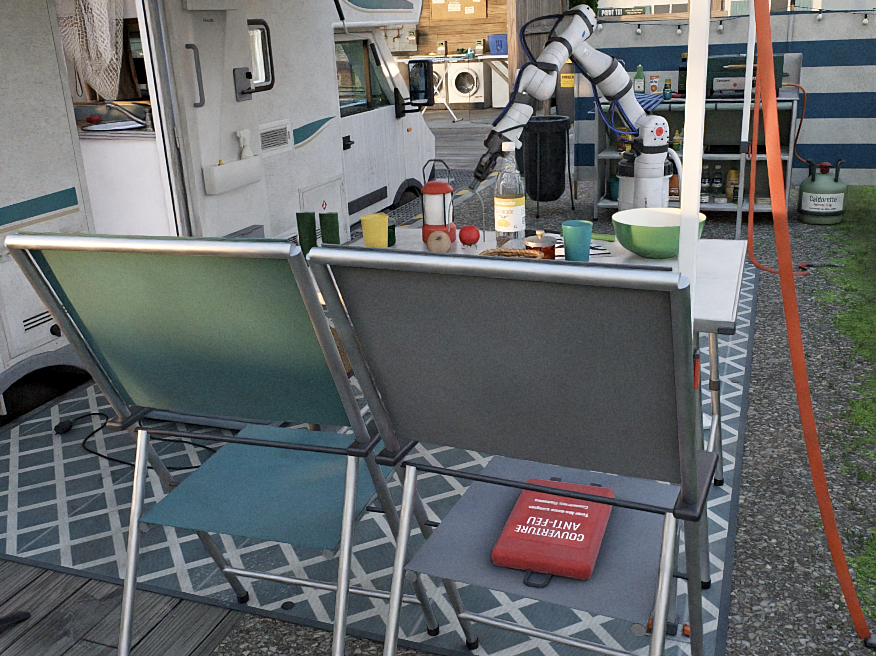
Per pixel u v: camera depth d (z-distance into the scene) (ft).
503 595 6.843
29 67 10.471
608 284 3.308
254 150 14.677
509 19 36.375
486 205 21.662
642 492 5.390
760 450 8.930
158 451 9.517
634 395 3.773
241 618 6.745
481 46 45.081
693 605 4.759
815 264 15.323
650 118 8.733
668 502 5.258
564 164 20.062
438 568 4.734
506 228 7.608
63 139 11.057
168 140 13.079
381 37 20.601
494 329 3.754
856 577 6.872
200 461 9.246
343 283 3.987
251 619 6.722
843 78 18.974
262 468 6.000
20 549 7.788
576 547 4.707
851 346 11.547
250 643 6.457
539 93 7.585
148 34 12.552
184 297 4.374
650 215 7.748
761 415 9.702
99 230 14.082
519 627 5.792
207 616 6.784
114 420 5.316
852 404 9.863
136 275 4.366
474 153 30.537
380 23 19.474
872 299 13.354
